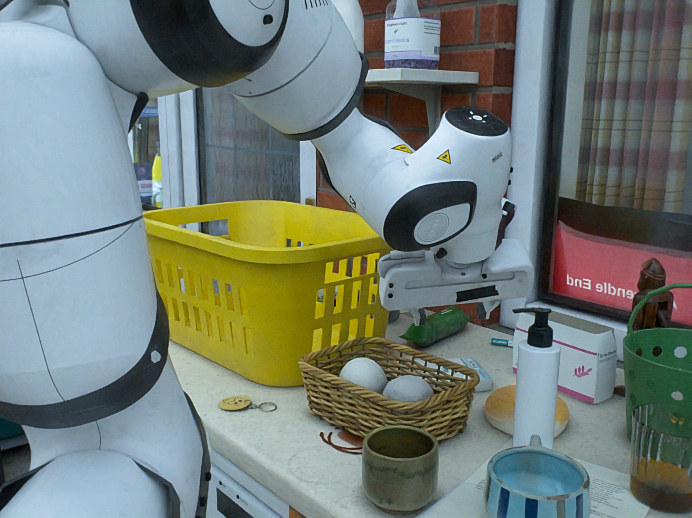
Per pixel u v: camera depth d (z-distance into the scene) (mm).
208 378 1043
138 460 417
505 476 712
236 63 375
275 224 1374
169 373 418
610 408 946
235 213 1359
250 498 888
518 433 789
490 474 660
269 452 821
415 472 676
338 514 705
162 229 1090
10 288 336
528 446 710
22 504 364
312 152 1730
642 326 946
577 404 958
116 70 389
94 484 380
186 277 1102
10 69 326
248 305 982
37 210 333
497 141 708
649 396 791
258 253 919
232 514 925
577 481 681
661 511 706
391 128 792
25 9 385
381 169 721
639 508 710
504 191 763
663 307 943
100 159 353
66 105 340
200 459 468
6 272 335
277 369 999
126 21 360
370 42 1421
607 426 893
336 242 966
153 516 387
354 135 755
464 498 726
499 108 1222
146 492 397
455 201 704
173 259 1120
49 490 373
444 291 880
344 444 842
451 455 817
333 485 751
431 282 870
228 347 1057
